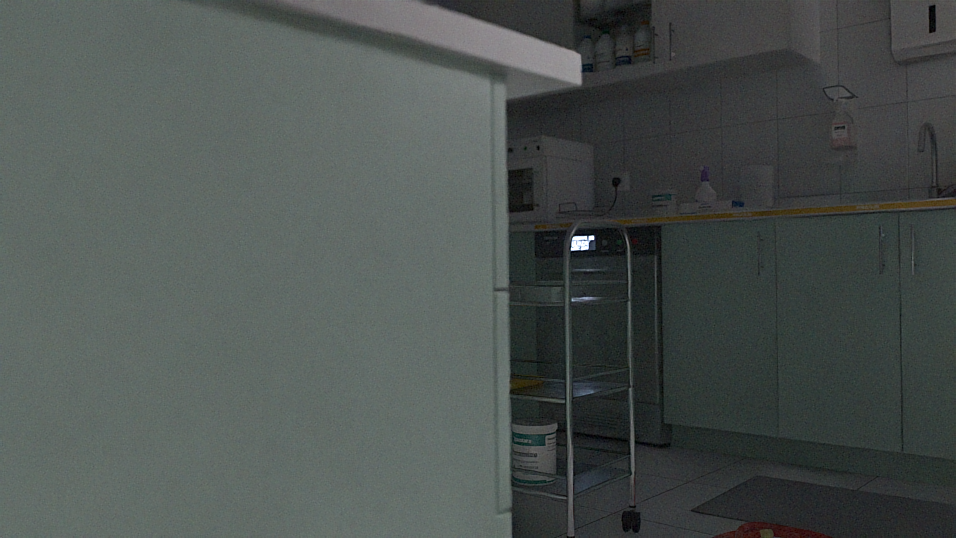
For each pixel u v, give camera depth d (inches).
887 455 104.62
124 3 18.20
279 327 21.10
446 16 25.33
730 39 125.88
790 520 86.88
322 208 22.18
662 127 148.49
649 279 123.79
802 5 124.26
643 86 144.04
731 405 116.40
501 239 27.83
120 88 18.11
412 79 24.75
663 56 133.70
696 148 143.97
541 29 150.65
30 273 16.66
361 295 23.15
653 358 123.36
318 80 22.14
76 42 17.41
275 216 21.06
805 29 125.01
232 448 20.04
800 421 109.79
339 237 22.59
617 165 154.96
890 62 122.50
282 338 21.16
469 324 26.47
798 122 131.86
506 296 27.98
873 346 103.54
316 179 22.04
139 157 18.41
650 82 141.03
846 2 126.75
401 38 24.29
